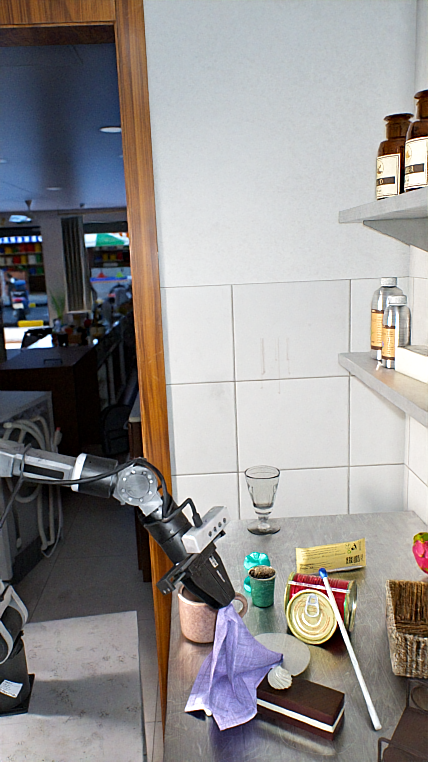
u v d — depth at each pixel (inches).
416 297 58.02
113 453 192.02
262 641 41.00
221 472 63.31
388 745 32.08
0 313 318.91
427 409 36.19
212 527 33.81
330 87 55.78
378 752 30.24
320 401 62.04
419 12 54.00
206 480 63.44
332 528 58.36
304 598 42.36
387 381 44.11
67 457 36.04
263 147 56.69
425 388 41.48
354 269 59.34
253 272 59.09
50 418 129.28
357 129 56.63
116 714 37.17
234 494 63.87
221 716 35.23
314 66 55.36
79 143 203.07
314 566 49.86
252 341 60.51
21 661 38.12
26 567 121.05
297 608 42.41
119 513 148.62
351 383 61.75
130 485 34.66
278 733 33.88
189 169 56.89
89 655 42.80
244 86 55.53
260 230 58.27
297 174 57.30
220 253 58.60
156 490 35.22
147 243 57.92
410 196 36.64
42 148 209.23
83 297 457.89
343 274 59.41
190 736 33.94
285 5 54.23
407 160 42.59
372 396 62.11
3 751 34.73
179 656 40.73
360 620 43.80
